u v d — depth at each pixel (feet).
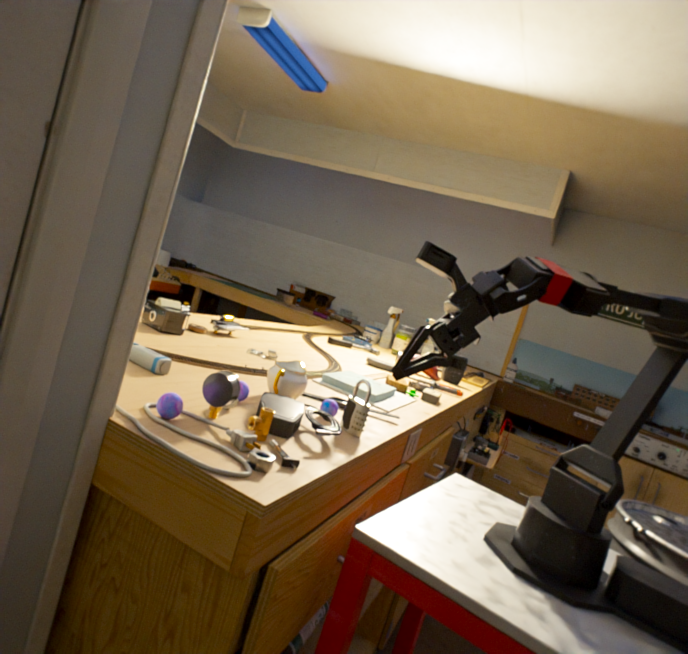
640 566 2.444
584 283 2.088
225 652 1.922
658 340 2.652
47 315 1.660
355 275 13.609
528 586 2.264
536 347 11.754
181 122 1.941
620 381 11.041
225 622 1.928
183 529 1.911
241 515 1.813
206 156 15.443
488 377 10.370
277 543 1.992
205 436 2.227
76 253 1.685
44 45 1.447
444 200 12.813
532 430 11.697
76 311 1.809
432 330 2.011
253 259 14.929
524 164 9.627
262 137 12.024
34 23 1.407
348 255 13.718
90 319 1.873
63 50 1.498
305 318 11.373
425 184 10.337
